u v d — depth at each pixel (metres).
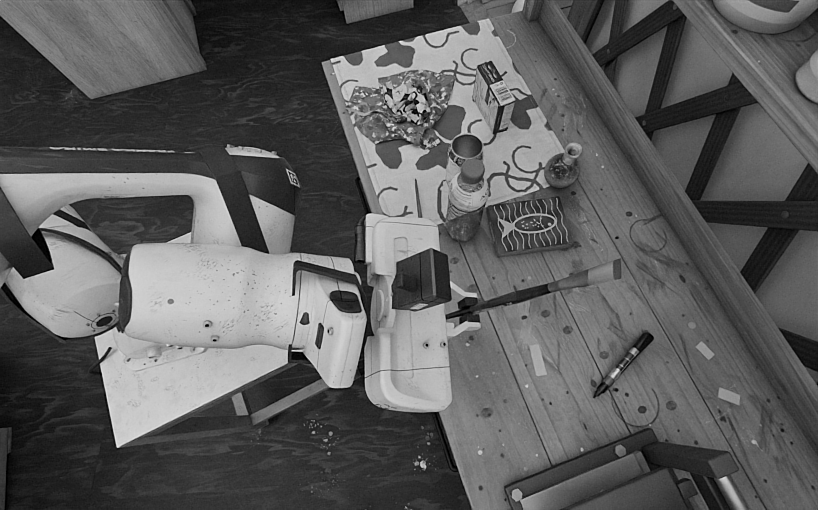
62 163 0.281
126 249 1.712
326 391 1.493
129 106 2.001
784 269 0.825
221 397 0.787
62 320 0.465
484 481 0.591
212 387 0.785
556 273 0.711
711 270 0.682
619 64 1.309
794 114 0.379
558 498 0.565
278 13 2.240
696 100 0.976
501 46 0.913
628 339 0.667
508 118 0.787
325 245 1.713
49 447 1.428
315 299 0.320
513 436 0.613
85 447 1.427
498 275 0.710
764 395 0.633
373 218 0.420
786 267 0.820
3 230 0.259
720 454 0.454
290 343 0.328
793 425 0.616
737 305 0.653
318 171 1.852
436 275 0.308
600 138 0.818
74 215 0.545
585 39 1.450
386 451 1.416
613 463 0.581
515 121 0.834
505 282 0.705
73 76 1.891
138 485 1.382
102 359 0.800
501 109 0.752
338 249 1.706
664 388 0.638
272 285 0.314
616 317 0.681
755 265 0.865
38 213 0.277
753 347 0.649
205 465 1.404
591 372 0.647
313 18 2.224
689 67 1.029
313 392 1.294
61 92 2.038
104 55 1.853
